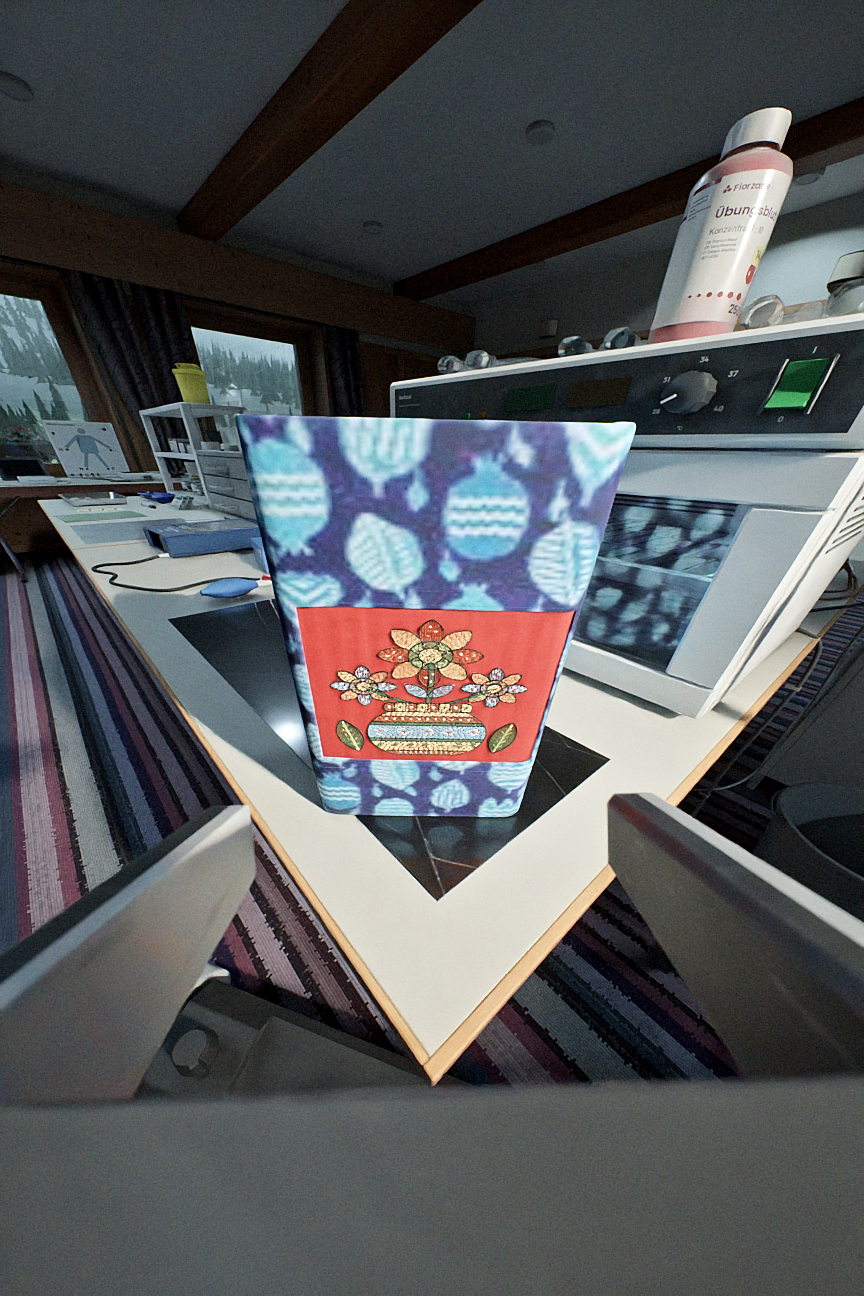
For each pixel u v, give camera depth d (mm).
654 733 385
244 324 3606
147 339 3025
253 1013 541
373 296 3705
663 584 691
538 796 309
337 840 273
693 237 282
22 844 943
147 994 52
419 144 2134
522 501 154
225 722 387
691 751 363
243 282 3107
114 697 1497
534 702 221
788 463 269
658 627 548
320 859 260
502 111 1916
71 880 868
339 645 197
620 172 2312
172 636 559
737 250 276
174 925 58
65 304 2875
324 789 272
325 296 3477
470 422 138
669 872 60
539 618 188
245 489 1316
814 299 2728
